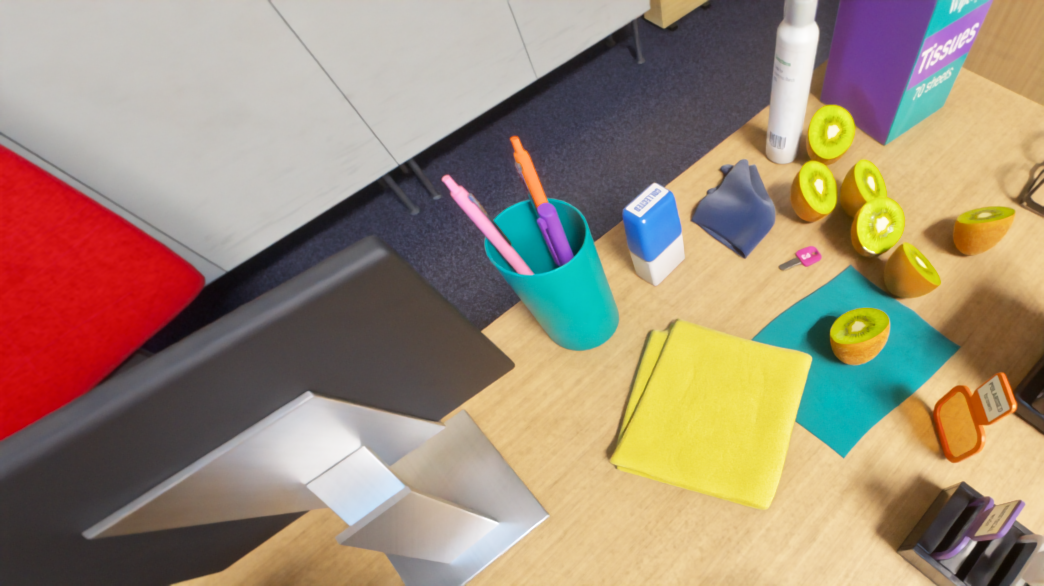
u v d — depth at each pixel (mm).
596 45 1694
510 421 350
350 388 194
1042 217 429
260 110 971
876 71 418
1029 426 351
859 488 332
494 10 1177
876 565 312
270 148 1021
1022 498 330
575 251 344
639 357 371
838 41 427
